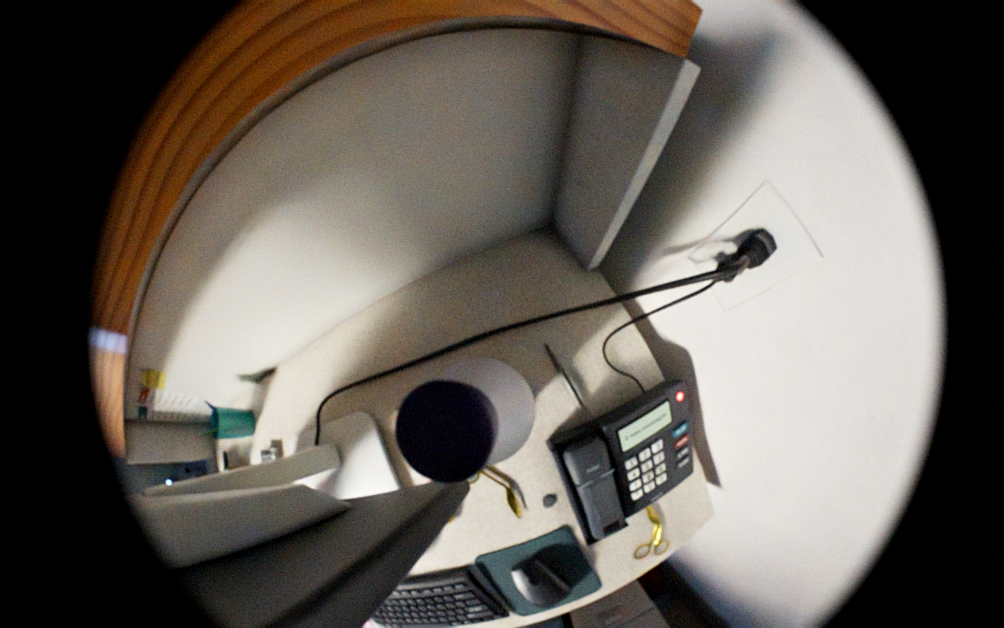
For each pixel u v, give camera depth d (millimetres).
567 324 289
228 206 59
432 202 209
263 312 167
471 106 125
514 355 276
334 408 247
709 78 55
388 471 212
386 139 119
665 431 203
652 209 210
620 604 372
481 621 123
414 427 54
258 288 140
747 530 133
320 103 59
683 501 197
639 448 199
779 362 113
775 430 118
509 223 305
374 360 273
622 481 194
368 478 206
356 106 79
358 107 81
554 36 74
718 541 202
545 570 160
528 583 147
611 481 182
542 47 84
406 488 128
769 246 87
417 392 57
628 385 260
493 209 264
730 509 184
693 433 278
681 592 375
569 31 66
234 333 144
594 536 173
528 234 340
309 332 263
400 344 281
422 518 68
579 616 383
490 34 66
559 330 286
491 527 201
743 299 140
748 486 152
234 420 169
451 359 275
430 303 301
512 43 77
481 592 149
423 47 61
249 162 52
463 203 232
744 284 134
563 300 300
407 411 55
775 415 119
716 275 101
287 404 242
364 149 115
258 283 136
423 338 284
